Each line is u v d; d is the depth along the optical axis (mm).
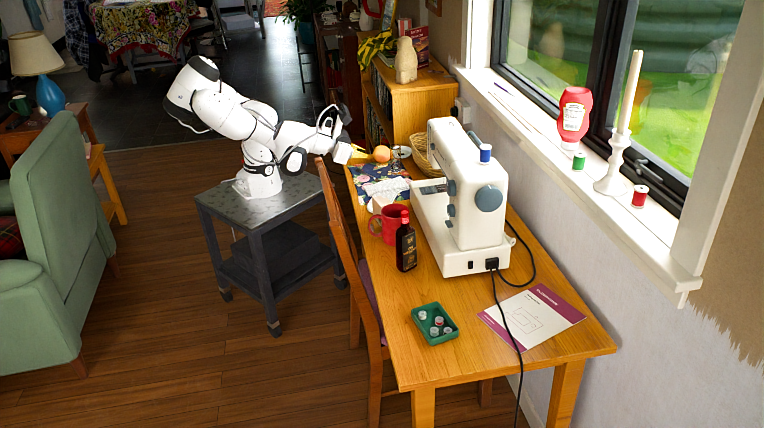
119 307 2437
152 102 4882
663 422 1058
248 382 2024
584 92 1245
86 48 5203
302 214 3056
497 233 1296
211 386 2017
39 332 1861
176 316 2365
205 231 2210
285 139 1691
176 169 3648
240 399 1958
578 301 1259
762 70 704
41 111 3157
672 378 1010
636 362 1125
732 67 752
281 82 5200
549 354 1124
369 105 2914
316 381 2012
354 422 1849
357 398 1935
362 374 2029
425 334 1168
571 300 1263
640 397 1128
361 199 1720
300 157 1713
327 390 1973
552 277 1339
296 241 2265
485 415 1846
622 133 1077
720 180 803
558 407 1283
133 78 5350
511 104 1618
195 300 2452
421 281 1351
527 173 1560
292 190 2136
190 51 6431
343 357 2108
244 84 5205
